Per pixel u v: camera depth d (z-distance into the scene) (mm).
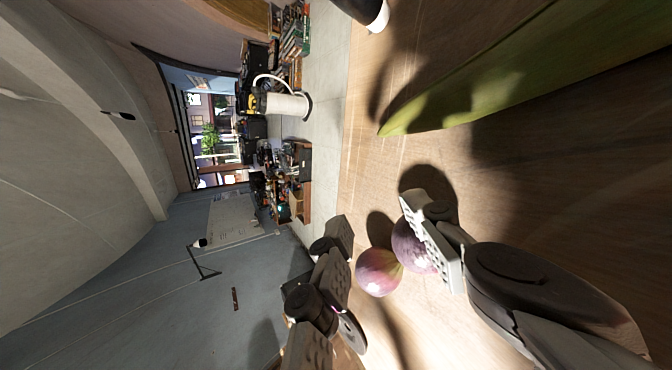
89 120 2094
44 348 1374
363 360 243
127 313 1461
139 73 3143
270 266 2293
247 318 1480
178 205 3668
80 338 1371
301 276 1741
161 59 2995
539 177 64
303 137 2017
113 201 2104
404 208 71
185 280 1780
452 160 97
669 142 53
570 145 59
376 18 104
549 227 65
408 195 66
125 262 1975
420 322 132
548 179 63
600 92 56
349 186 200
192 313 1445
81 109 2052
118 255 2042
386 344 181
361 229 193
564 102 59
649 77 53
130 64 3068
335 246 65
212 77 4163
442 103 72
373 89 141
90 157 2014
